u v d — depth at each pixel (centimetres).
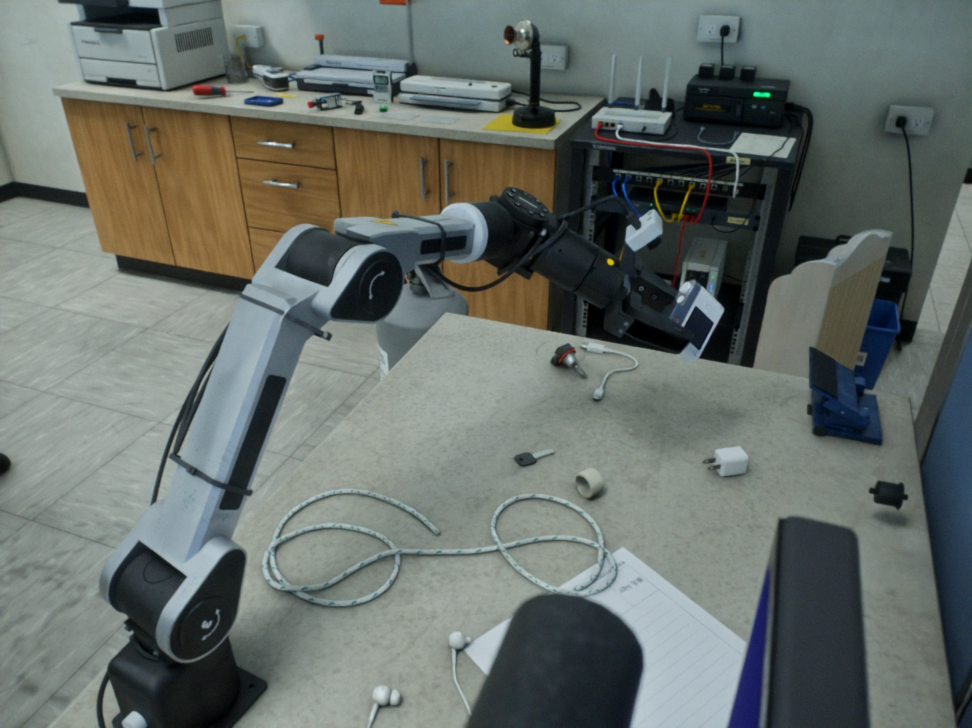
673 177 217.8
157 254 305.2
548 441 97.9
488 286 78.3
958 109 233.8
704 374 111.8
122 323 282.7
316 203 265.6
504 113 249.0
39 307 293.7
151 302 297.5
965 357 94.4
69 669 155.7
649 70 260.6
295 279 60.8
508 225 77.4
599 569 78.4
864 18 231.6
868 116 243.4
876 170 249.8
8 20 350.9
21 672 155.1
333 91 273.6
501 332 122.6
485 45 276.9
